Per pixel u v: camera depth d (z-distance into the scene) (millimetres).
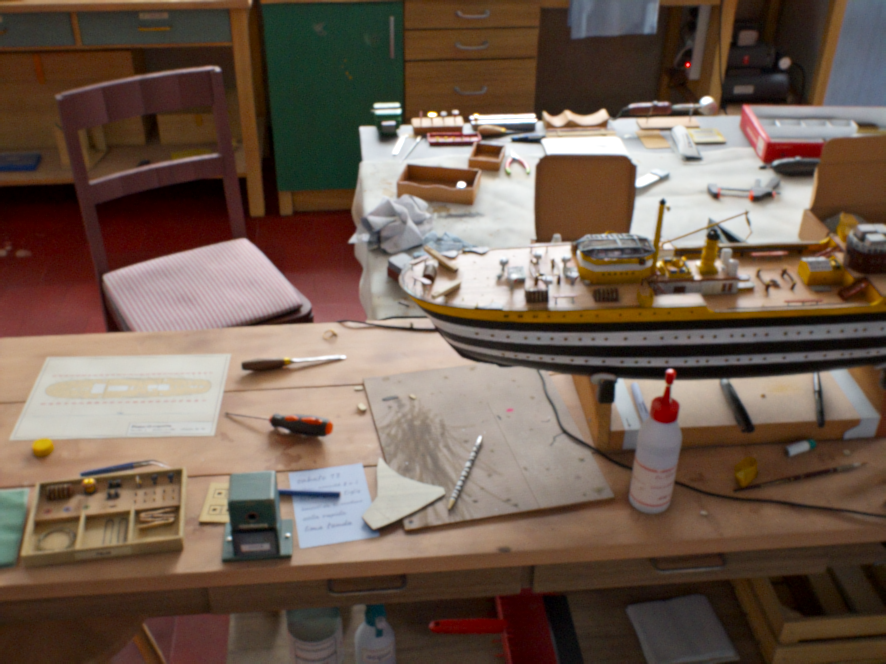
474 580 1427
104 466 1461
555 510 1395
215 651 2147
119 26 3341
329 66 3467
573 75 4206
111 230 3673
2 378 1633
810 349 1447
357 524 1369
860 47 3692
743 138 2504
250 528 1289
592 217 2000
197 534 1351
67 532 1348
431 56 3480
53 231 3663
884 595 1835
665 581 1467
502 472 1451
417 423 1541
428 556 1323
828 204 2054
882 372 1494
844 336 1439
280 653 1730
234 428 1534
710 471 1463
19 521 1362
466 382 1628
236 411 1568
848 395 1551
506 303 1389
